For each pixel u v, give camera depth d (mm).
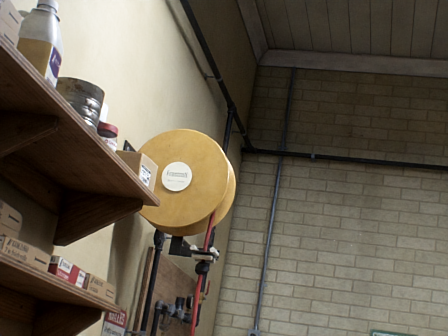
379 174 4299
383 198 4251
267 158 4448
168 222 2494
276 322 4135
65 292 1731
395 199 4237
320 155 4320
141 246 2853
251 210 4363
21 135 1506
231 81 4028
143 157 2022
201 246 3740
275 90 4578
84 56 2197
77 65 2157
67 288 1688
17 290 1863
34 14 1627
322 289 4149
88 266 2375
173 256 3281
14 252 1503
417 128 4346
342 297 4116
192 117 3363
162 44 2867
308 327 4097
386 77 4480
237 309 4195
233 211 4380
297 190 4353
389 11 3982
